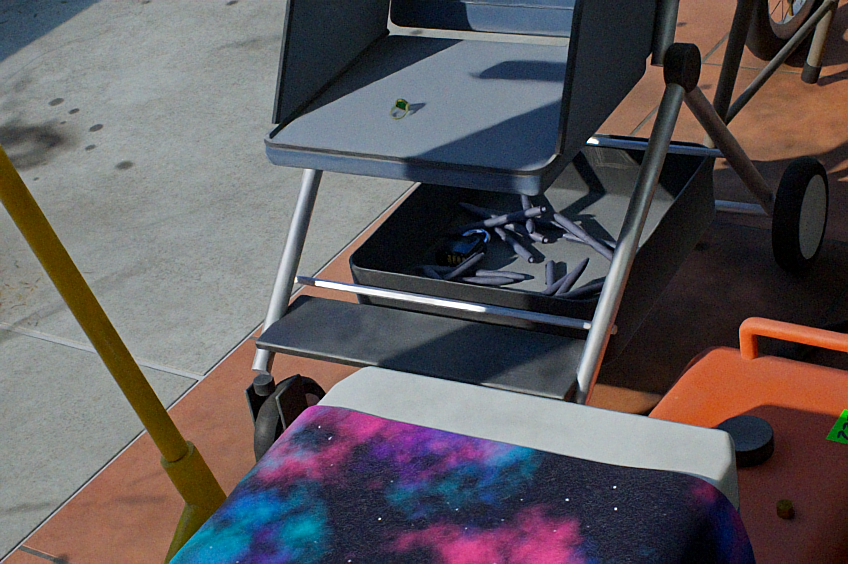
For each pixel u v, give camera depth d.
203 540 1.285
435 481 1.300
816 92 2.587
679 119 2.588
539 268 2.043
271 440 1.907
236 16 3.238
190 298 2.383
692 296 2.177
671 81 1.775
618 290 1.728
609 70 1.719
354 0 1.908
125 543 1.947
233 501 1.319
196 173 2.707
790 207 2.088
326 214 2.521
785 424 1.666
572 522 1.233
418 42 1.934
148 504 2.002
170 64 3.096
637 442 1.304
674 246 1.966
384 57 1.915
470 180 1.669
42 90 3.094
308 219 1.931
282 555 1.257
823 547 1.522
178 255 2.492
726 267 2.221
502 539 1.231
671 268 1.967
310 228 2.494
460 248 2.060
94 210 2.658
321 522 1.282
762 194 2.083
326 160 1.749
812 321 2.087
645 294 1.907
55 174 2.790
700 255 2.256
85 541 1.963
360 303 1.979
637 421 1.326
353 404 1.410
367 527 1.267
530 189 1.639
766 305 2.132
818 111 2.535
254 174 2.670
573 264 2.037
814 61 2.565
